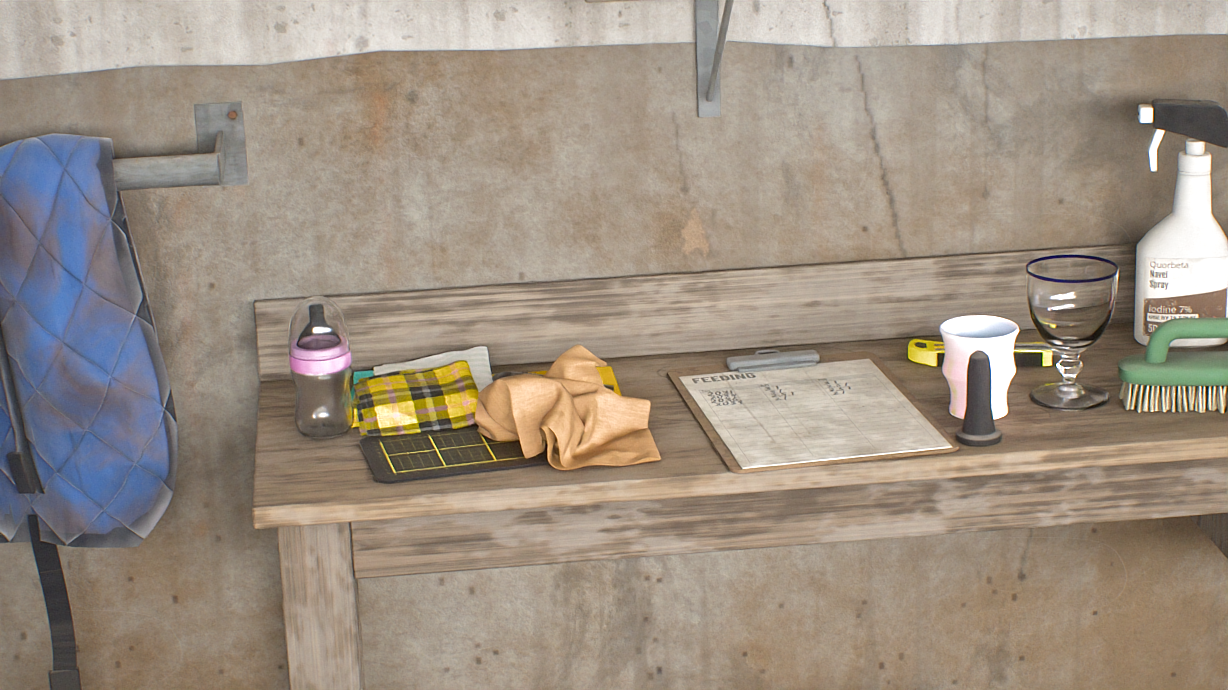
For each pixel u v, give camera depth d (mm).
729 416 2616
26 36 2671
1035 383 2695
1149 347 2598
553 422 2481
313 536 2468
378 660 2925
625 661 2960
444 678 2941
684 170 2792
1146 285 2773
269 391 2758
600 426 2564
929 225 2842
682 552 2518
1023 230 2856
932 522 2538
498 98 2745
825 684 2998
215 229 2753
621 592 2934
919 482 2524
